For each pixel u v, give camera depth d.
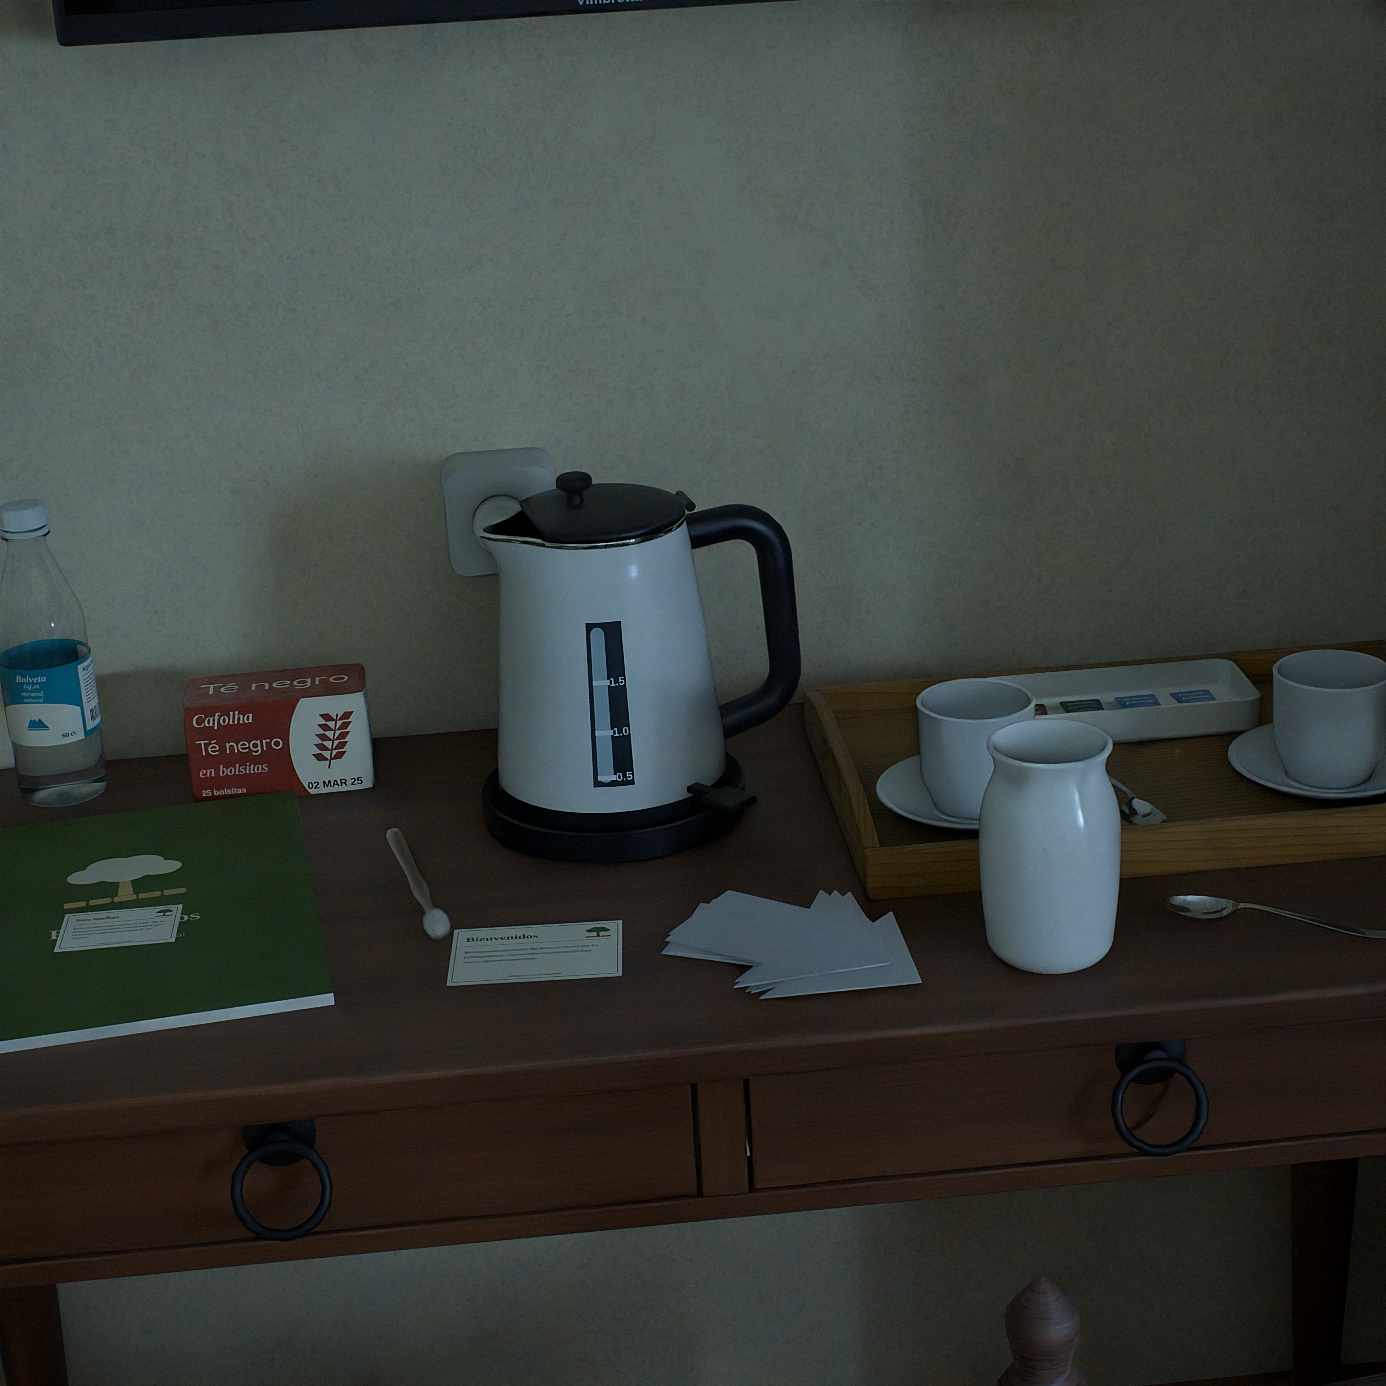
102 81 1.723
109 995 1.501
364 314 1.796
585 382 1.828
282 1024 1.473
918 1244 2.116
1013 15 1.765
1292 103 1.805
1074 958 1.465
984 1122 1.493
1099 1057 1.484
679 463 1.857
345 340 1.801
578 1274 2.095
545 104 1.756
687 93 1.763
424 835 1.716
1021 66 1.778
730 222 1.797
